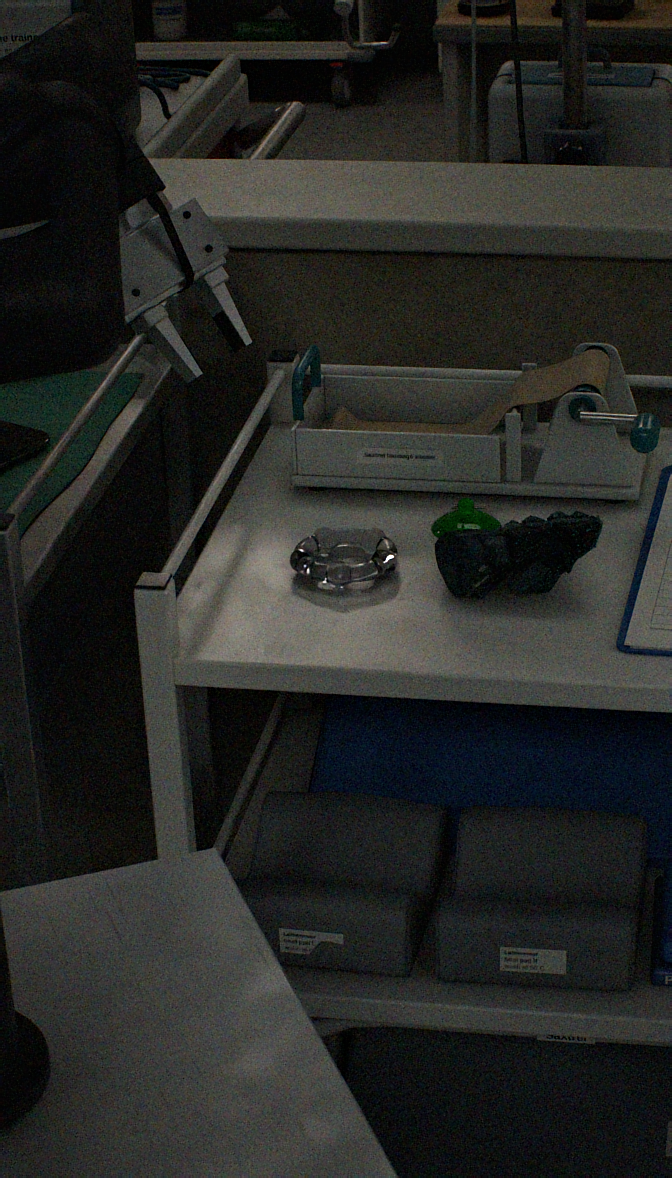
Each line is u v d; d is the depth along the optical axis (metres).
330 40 6.142
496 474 1.938
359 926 1.842
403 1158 2.206
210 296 1.832
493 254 2.118
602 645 1.725
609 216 2.079
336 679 1.715
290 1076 1.322
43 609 1.834
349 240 2.105
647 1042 1.864
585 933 1.808
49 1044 1.355
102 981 1.407
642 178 2.174
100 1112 1.299
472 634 1.748
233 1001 1.386
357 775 2.057
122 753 2.426
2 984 1.287
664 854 1.975
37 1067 1.320
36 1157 1.266
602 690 1.679
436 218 2.090
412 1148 2.210
